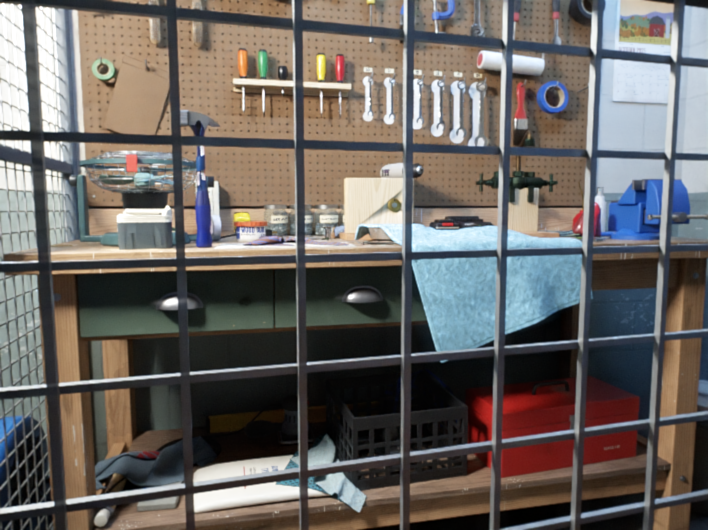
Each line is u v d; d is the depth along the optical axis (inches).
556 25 74.18
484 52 71.53
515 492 57.17
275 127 69.32
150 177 48.44
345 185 60.55
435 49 72.72
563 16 76.15
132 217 45.09
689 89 82.24
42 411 67.79
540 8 75.29
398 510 54.47
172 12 8.07
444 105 73.80
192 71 66.50
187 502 8.89
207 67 66.82
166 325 47.27
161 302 46.55
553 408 58.15
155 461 58.95
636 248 11.12
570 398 60.87
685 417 11.97
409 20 9.12
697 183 81.22
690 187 82.50
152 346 69.81
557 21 74.18
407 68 9.19
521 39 75.17
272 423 66.27
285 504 52.20
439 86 71.94
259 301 48.78
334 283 50.09
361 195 59.98
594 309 83.27
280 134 69.54
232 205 69.19
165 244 46.30
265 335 72.80
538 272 51.67
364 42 70.60
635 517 66.55
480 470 58.88
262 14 67.55
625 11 78.89
